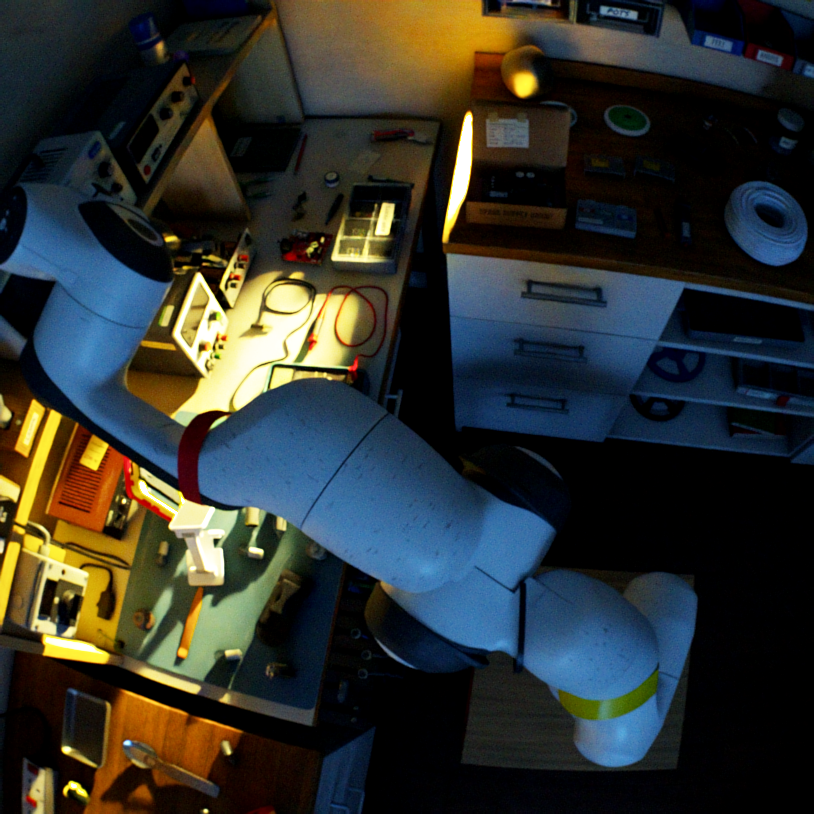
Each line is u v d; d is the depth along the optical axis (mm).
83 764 777
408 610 461
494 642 466
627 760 565
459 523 397
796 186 1026
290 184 1320
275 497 402
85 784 759
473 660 458
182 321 966
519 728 907
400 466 396
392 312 1136
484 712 926
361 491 385
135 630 892
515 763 879
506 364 1356
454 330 1263
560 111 911
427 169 1306
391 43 1212
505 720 916
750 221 914
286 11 1152
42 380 431
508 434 1799
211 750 798
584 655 438
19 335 622
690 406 1674
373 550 391
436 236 1733
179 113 881
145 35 867
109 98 831
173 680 853
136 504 998
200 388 1095
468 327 1243
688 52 1065
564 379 1372
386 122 1397
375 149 1352
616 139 1098
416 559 389
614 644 455
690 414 1663
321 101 1399
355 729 1250
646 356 1218
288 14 1160
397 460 398
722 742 1318
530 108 917
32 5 689
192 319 999
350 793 1120
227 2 1063
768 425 1571
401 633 455
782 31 859
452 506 399
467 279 1095
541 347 1264
